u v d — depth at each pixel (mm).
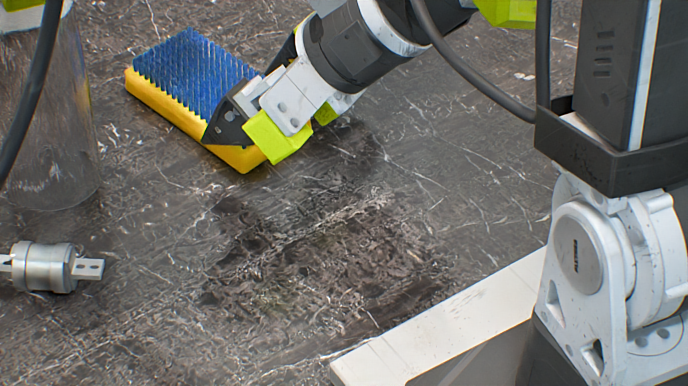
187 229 707
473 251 702
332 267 689
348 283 681
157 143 760
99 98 789
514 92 808
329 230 710
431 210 725
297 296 673
